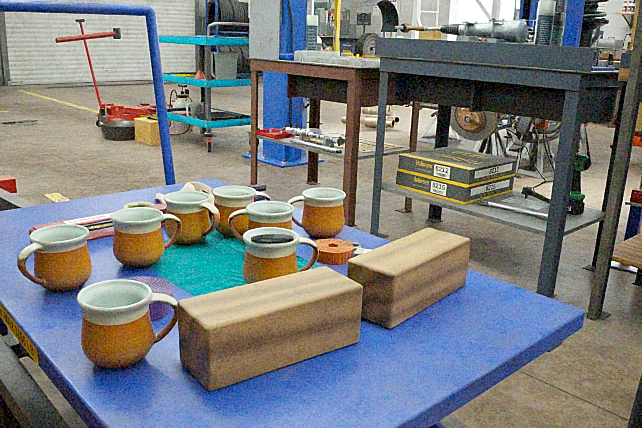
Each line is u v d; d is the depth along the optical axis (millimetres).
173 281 1048
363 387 754
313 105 3836
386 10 12289
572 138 2117
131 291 806
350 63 2929
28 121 6125
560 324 939
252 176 3623
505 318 954
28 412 1153
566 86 2095
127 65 11111
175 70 11794
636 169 4817
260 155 4695
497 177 2724
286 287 821
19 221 1337
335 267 1141
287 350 784
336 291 815
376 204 2890
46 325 876
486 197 2703
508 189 2820
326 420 686
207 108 4701
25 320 888
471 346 863
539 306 1001
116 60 10951
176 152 4793
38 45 9982
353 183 3026
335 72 2946
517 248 2856
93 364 780
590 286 2433
